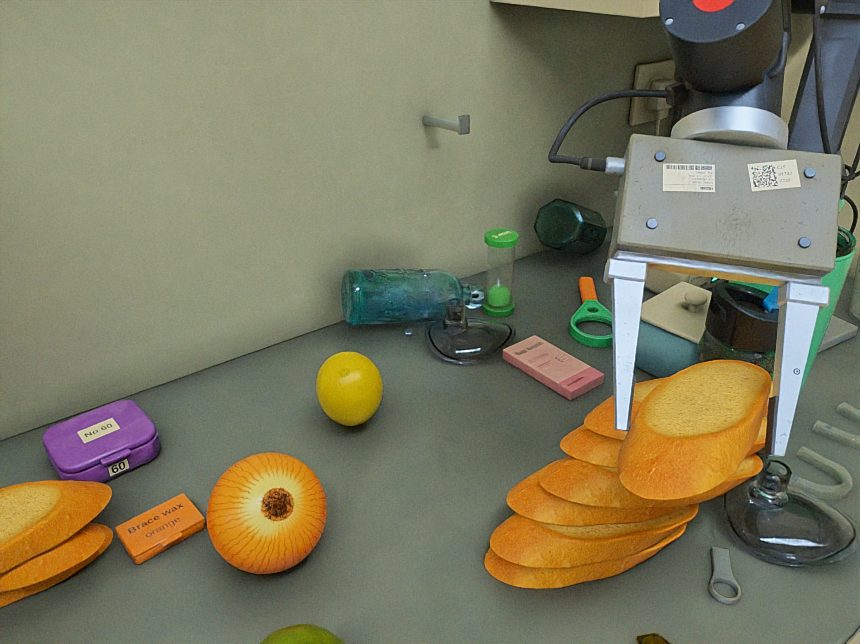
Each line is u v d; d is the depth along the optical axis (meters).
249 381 0.719
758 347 0.528
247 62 0.637
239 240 0.703
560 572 0.489
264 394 0.699
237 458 0.615
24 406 0.637
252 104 0.655
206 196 0.664
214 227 0.681
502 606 0.480
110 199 0.611
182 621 0.470
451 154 0.828
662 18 0.366
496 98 0.837
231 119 0.649
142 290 0.662
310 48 0.668
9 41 0.522
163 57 0.592
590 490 0.468
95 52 0.559
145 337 0.683
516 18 0.807
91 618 0.473
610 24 0.905
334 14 0.670
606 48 0.919
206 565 0.512
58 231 0.595
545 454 0.618
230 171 0.668
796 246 0.380
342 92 0.708
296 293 0.772
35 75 0.540
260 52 0.640
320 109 0.700
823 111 0.536
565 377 0.702
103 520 0.551
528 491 0.500
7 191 0.560
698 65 0.373
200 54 0.609
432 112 0.787
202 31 0.602
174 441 0.635
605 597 0.486
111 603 0.483
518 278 0.927
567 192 0.987
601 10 0.659
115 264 0.636
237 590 0.492
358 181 0.763
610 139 0.998
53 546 0.475
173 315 0.692
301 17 0.651
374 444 0.630
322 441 0.634
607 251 1.002
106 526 0.543
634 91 0.428
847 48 0.656
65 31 0.541
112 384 0.681
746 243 0.383
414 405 0.682
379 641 0.457
